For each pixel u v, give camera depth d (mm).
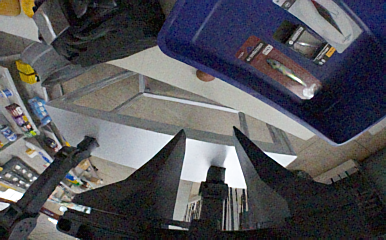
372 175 1308
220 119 1373
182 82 279
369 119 169
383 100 153
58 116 382
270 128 515
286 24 171
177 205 915
